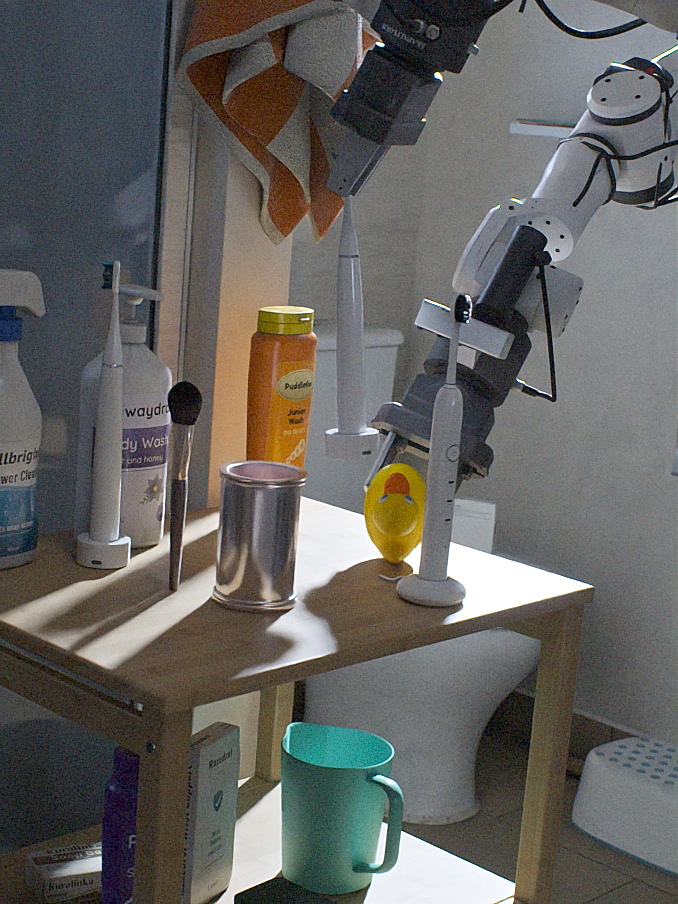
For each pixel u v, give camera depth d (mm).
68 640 1346
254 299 1827
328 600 1505
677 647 3159
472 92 3367
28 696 1383
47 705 1366
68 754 2045
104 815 1385
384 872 1620
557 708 1622
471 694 2894
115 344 1518
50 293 1981
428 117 3451
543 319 1706
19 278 1483
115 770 1379
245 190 1787
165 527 1704
